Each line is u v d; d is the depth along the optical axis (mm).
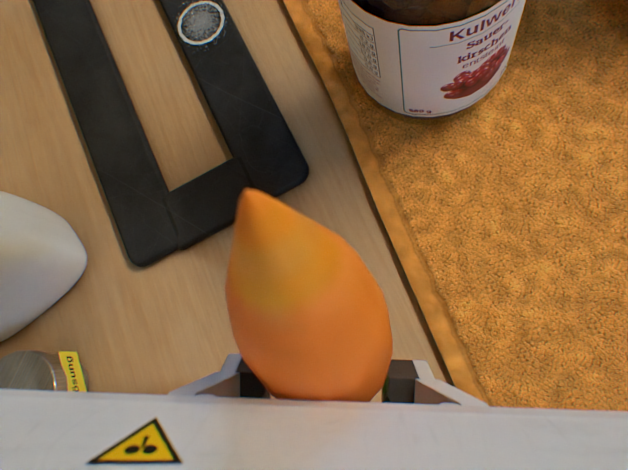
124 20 357
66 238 297
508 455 109
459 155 286
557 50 289
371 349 126
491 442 113
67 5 361
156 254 305
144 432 113
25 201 286
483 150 284
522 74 290
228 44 328
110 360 303
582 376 250
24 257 264
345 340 115
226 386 158
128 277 313
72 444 109
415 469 104
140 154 322
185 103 333
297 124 314
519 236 270
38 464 102
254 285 100
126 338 304
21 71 364
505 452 110
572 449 112
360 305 116
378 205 289
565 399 249
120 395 130
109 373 301
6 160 350
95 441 110
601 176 269
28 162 346
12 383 277
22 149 349
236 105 317
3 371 279
